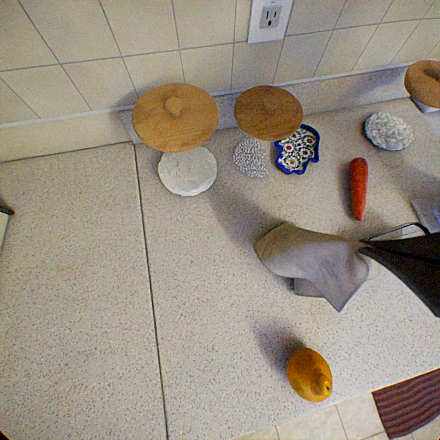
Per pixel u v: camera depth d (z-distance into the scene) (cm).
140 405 35.5
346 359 38.8
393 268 19.9
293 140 55.7
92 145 53.9
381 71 52.4
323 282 31.5
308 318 41.0
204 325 40.1
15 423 34.0
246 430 34.7
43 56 34.2
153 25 33.9
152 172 51.7
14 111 40.9
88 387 36.2
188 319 40.4
